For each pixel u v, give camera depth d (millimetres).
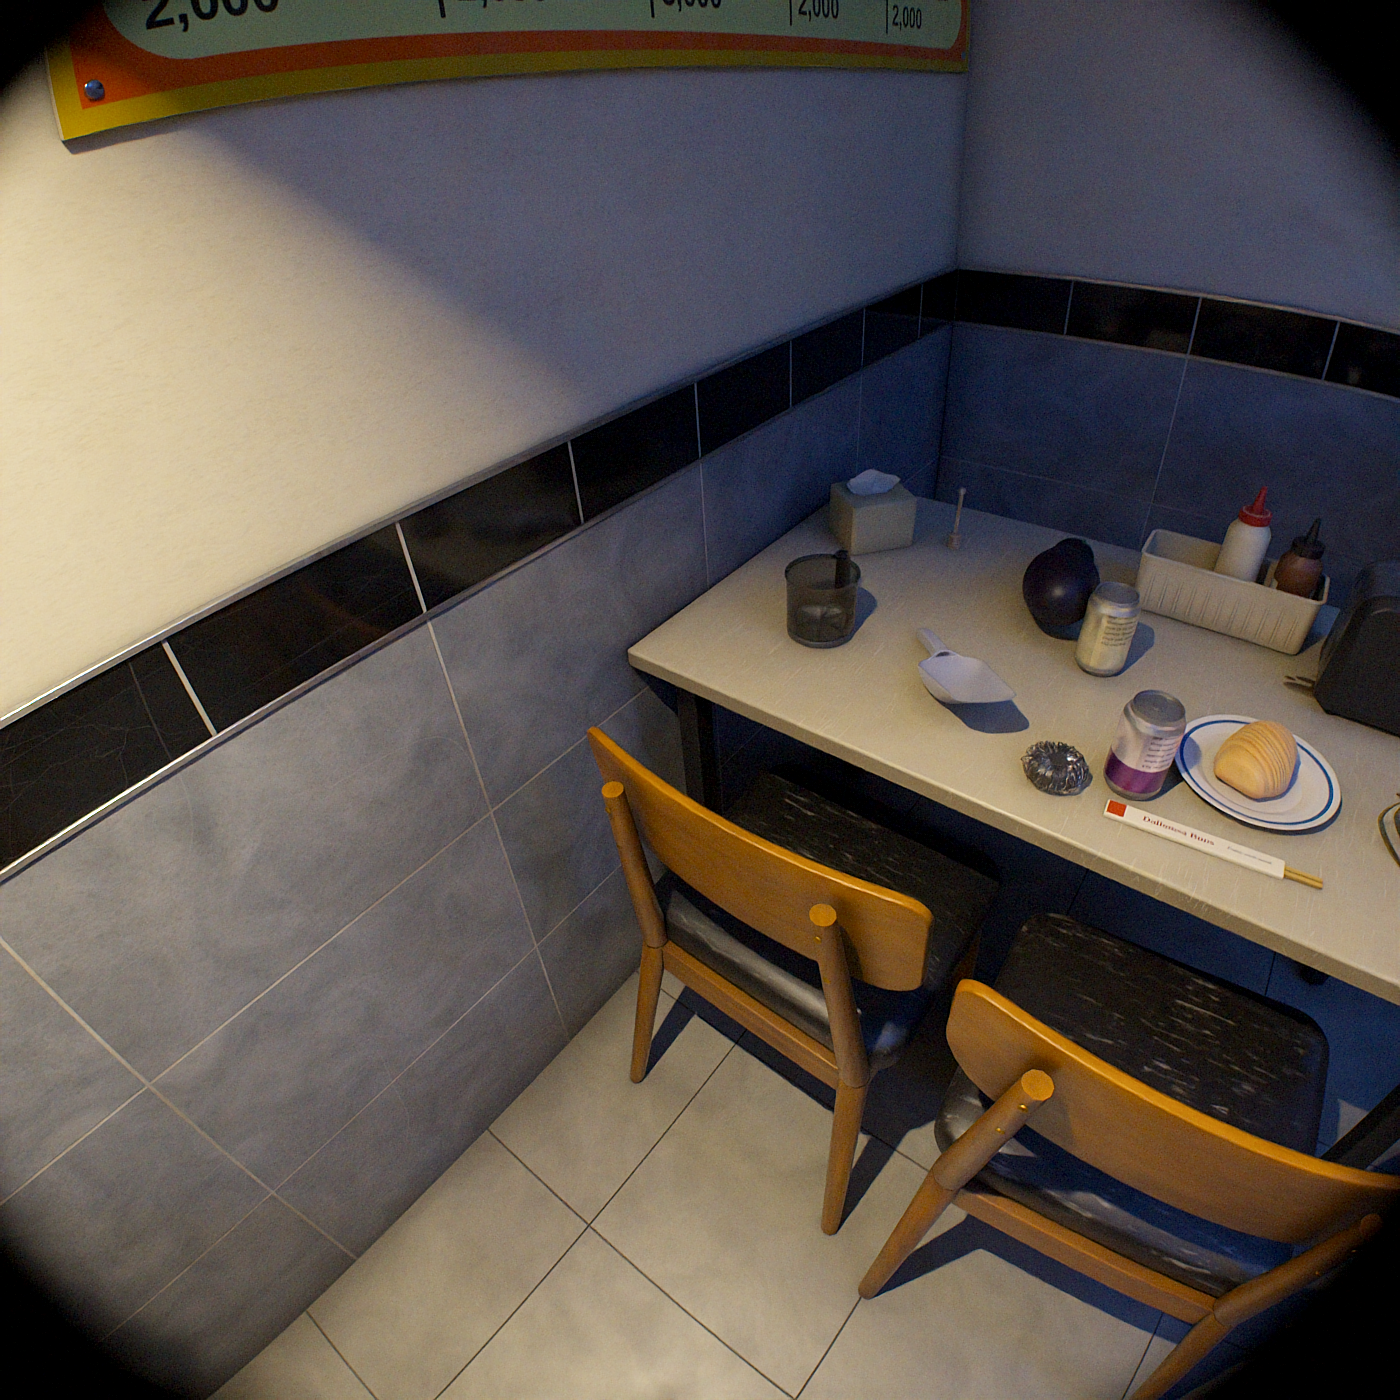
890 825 1213
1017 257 1545
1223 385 1411
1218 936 1477
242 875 780
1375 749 864
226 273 588
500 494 883
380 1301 1093
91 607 594
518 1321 1069
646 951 1159
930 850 1167
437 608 864
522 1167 1258
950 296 1647
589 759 1187
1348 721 907
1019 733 948
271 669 735
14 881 597
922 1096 1302
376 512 777
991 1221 855
